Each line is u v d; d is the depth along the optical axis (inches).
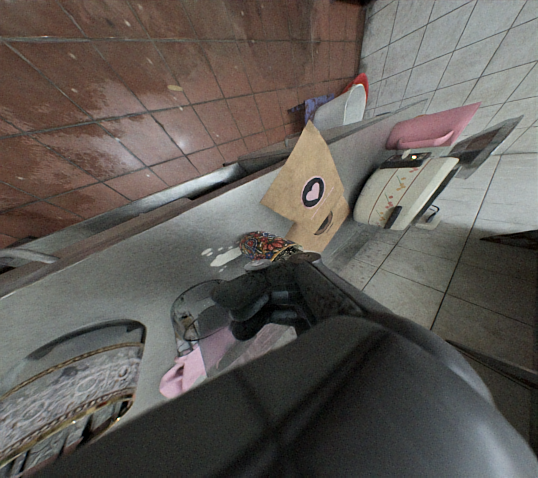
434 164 13.33
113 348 4.85
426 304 17.57
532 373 9.93
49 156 18.22
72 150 19.06
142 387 9.99
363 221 20.01
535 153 36.56
